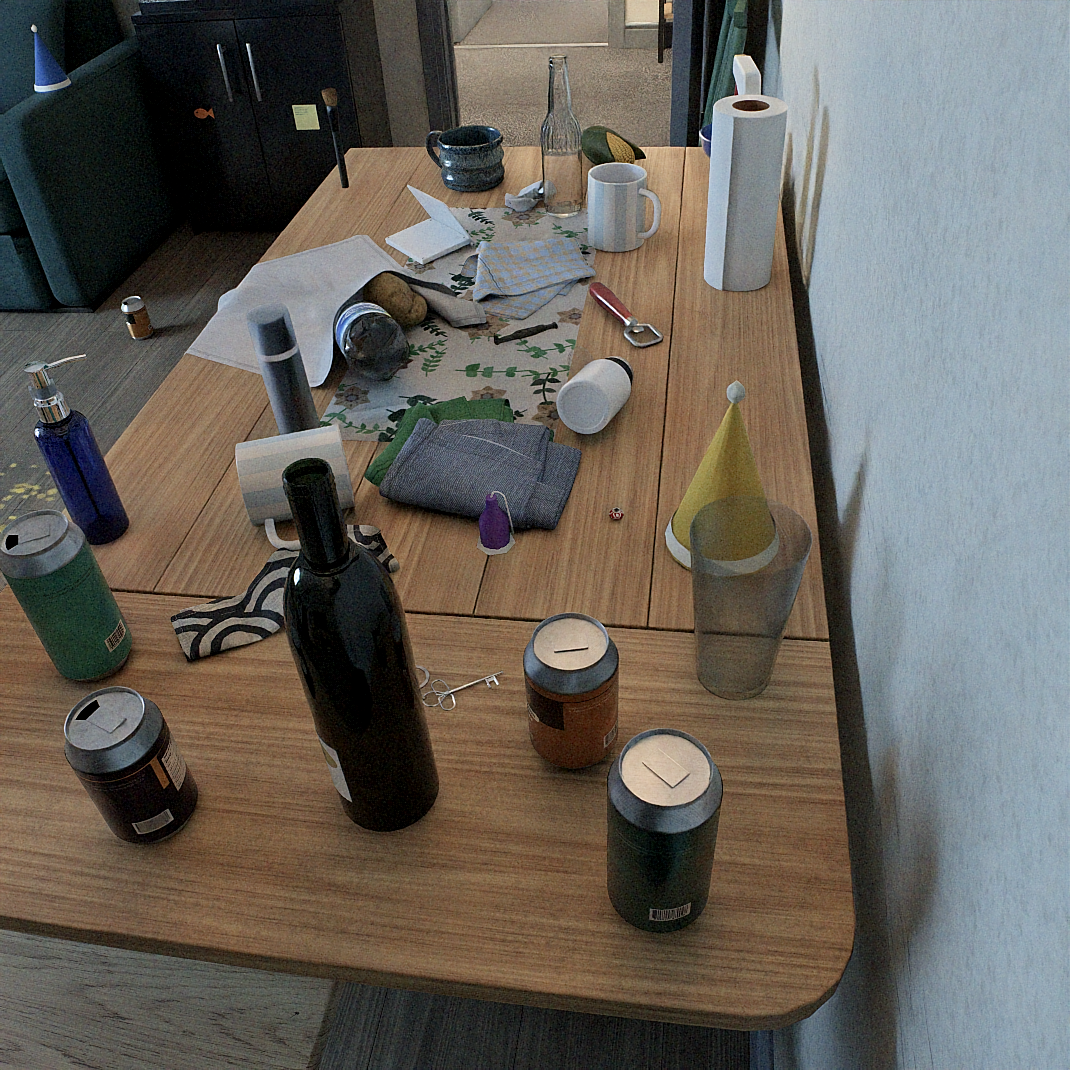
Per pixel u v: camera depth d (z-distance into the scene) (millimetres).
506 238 1432
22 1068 849
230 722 779
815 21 1312
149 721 648
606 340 1195
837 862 659
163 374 2644
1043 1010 367
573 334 1209
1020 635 425
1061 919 358
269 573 871
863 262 869
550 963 618
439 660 817
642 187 1332
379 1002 1334
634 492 970
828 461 1022
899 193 726
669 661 802
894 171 748
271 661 826
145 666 829
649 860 561
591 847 679
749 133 1137
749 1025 596
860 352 864
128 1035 869
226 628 844
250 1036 865
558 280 1303
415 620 853
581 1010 615
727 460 827
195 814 715
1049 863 374
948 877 506
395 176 1648
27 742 773
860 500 828
